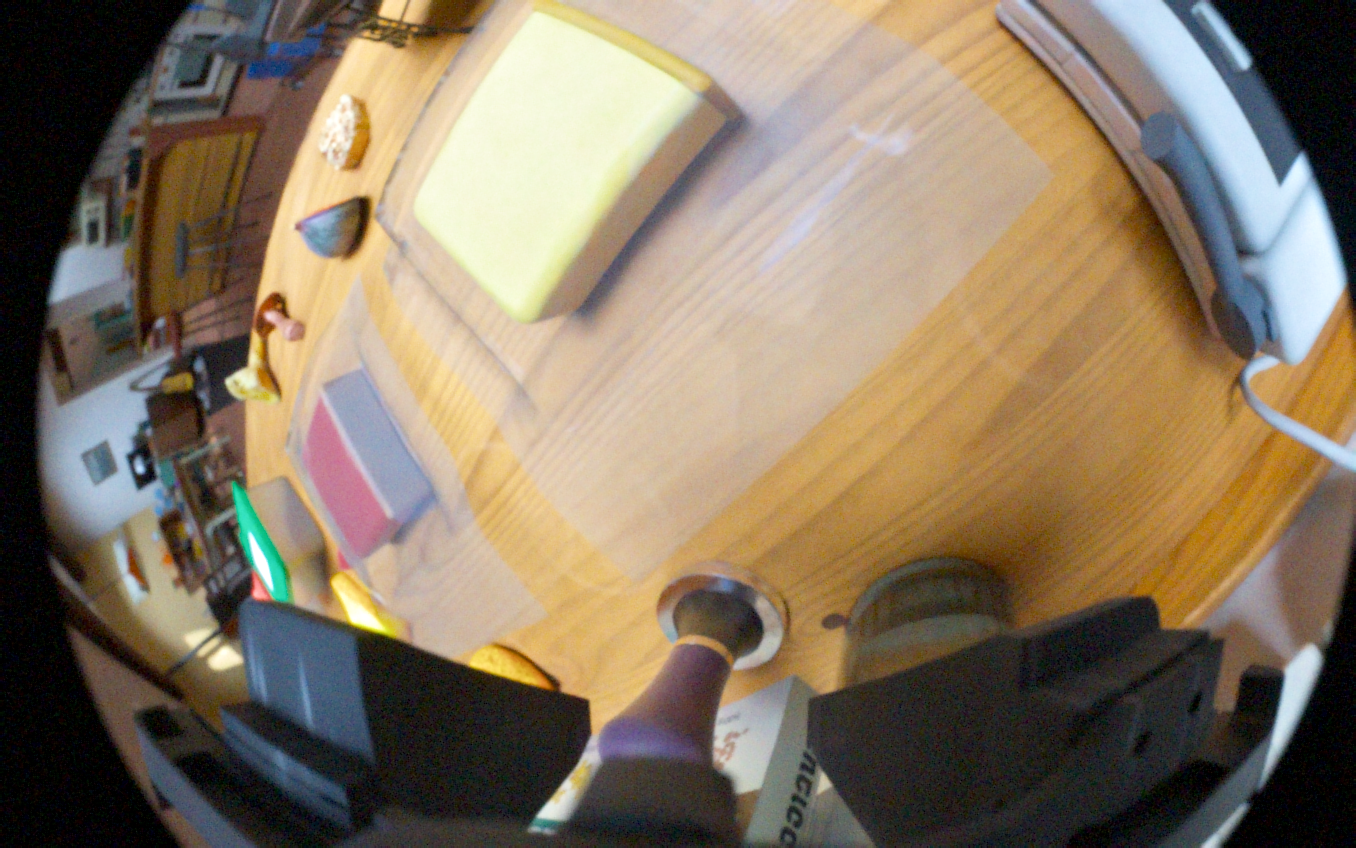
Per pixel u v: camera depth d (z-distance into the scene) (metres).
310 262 0.236
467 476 0.238
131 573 1.330
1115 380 0.128
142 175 0.608
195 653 2.336
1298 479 0.062
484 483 0.235
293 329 0.249
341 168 0.187
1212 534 0.109
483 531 0.249
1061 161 0.109
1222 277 0.061
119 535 1.989
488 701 0.063
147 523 2.514
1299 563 0.052
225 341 1.528
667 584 0.206
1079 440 0.140
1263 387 0.089
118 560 1.796
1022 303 0.134
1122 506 0.139
